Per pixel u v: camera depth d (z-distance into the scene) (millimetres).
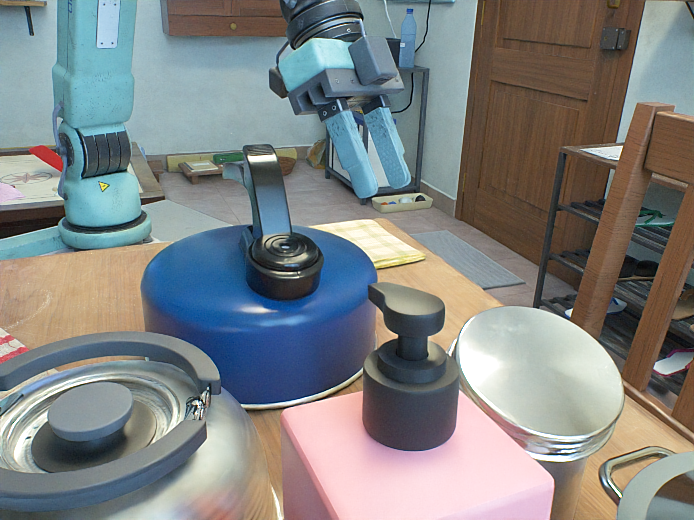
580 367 302
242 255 477
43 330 529
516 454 212
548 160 2424
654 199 1968
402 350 205
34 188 1776
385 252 700
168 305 428
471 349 303
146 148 3752
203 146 3883
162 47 3569
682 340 1894
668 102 1875
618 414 283
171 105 3712
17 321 542
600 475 312
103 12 765
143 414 309
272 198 445
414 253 702
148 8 3463
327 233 545
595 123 2166
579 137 2260
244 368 422
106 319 551
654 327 748
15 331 526
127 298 590
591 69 2153
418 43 3252
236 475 285
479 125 2829
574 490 311
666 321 735
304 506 219
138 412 310
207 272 452
